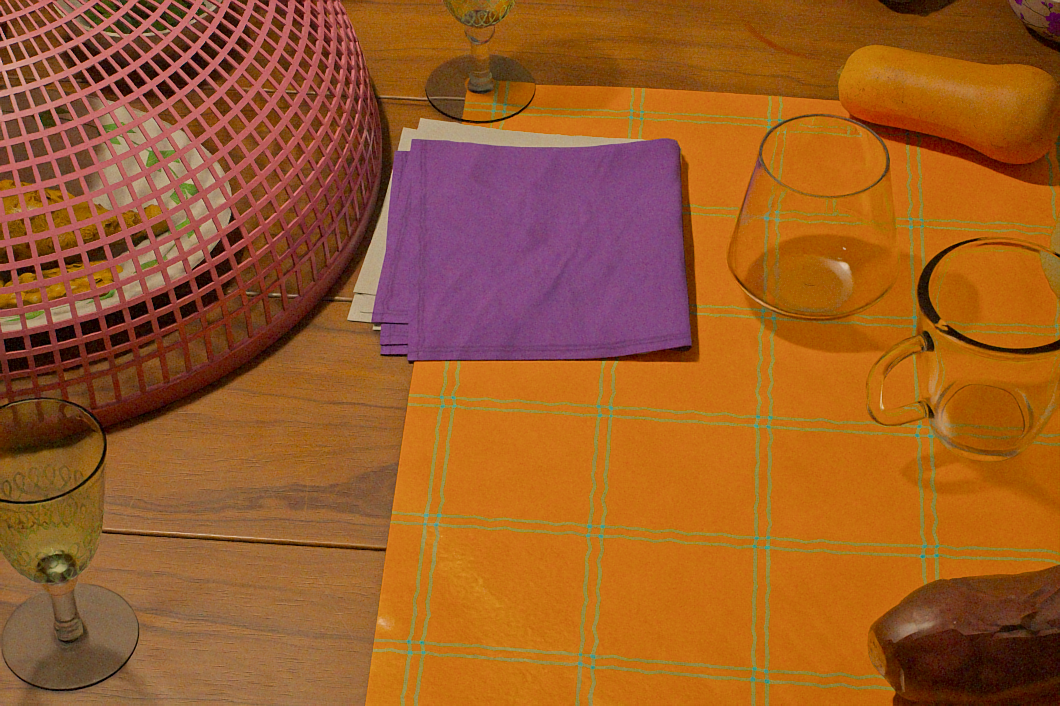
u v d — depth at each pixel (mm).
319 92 1391
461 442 1327
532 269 1411
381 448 1326
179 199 1312
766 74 1551
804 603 1250
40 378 1362
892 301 1406
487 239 1429
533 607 1248
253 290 1412
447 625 1240
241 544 1278
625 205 1449
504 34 1579
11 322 1354
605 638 1234
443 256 1418
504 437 1330
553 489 1304
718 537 1281
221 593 1255
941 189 1474
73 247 1399
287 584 1260
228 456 1322
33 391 1305
